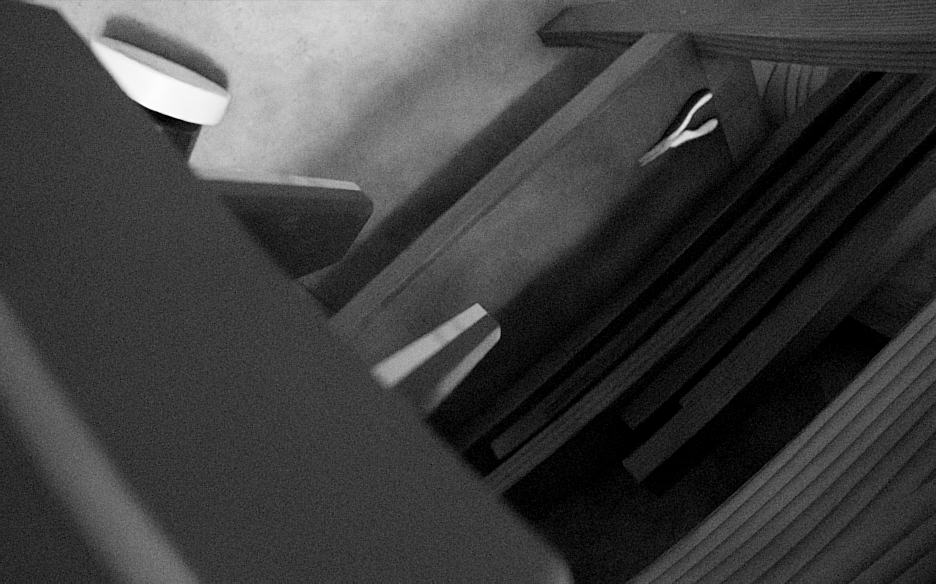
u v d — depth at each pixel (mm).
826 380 654
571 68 908
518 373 687
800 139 626
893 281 667
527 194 547
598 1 857
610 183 583
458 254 552
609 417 599
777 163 631
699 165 625
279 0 678
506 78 873
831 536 181
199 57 675
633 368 593
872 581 164
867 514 178
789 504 200
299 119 779
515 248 577
